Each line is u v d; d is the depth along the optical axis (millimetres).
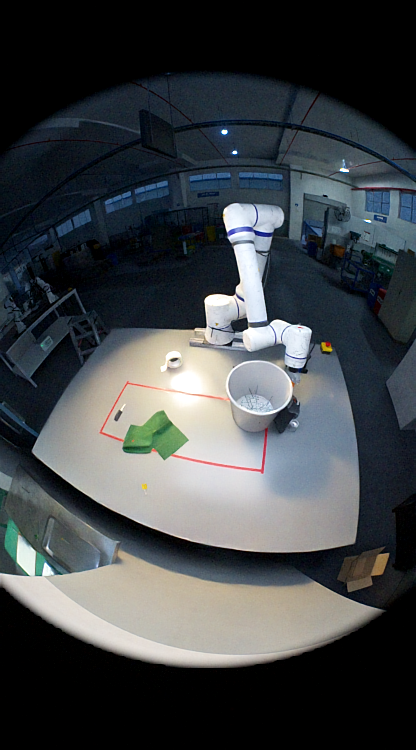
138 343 1389
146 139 999
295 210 8148
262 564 766
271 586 411
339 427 800
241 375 869
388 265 4362
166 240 7581
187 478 726
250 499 641
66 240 12725
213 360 1199
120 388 1097
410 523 485
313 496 600
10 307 1700
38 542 350
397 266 1976
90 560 379
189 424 910
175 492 683
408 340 2322
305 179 6548
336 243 5050
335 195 6609
